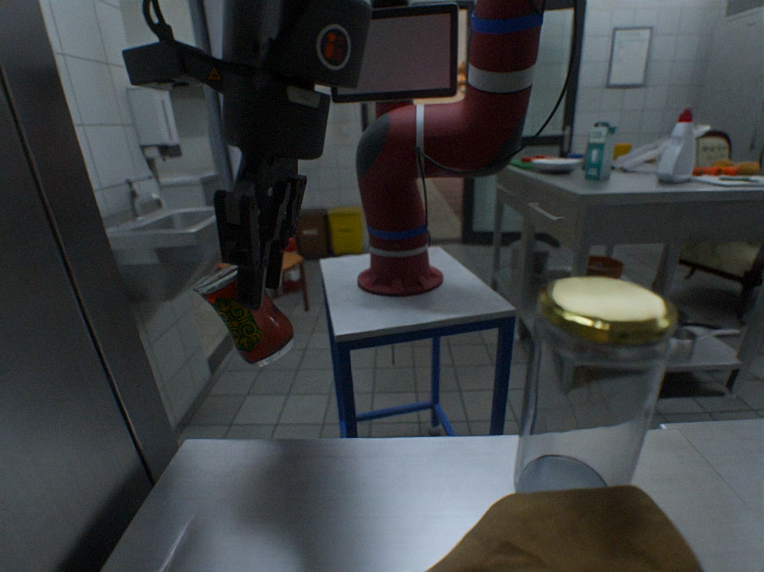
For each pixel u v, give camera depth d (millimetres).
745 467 283
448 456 287
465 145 671
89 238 245
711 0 2999
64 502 214
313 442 307
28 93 201
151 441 300
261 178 260
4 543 177
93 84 1207
